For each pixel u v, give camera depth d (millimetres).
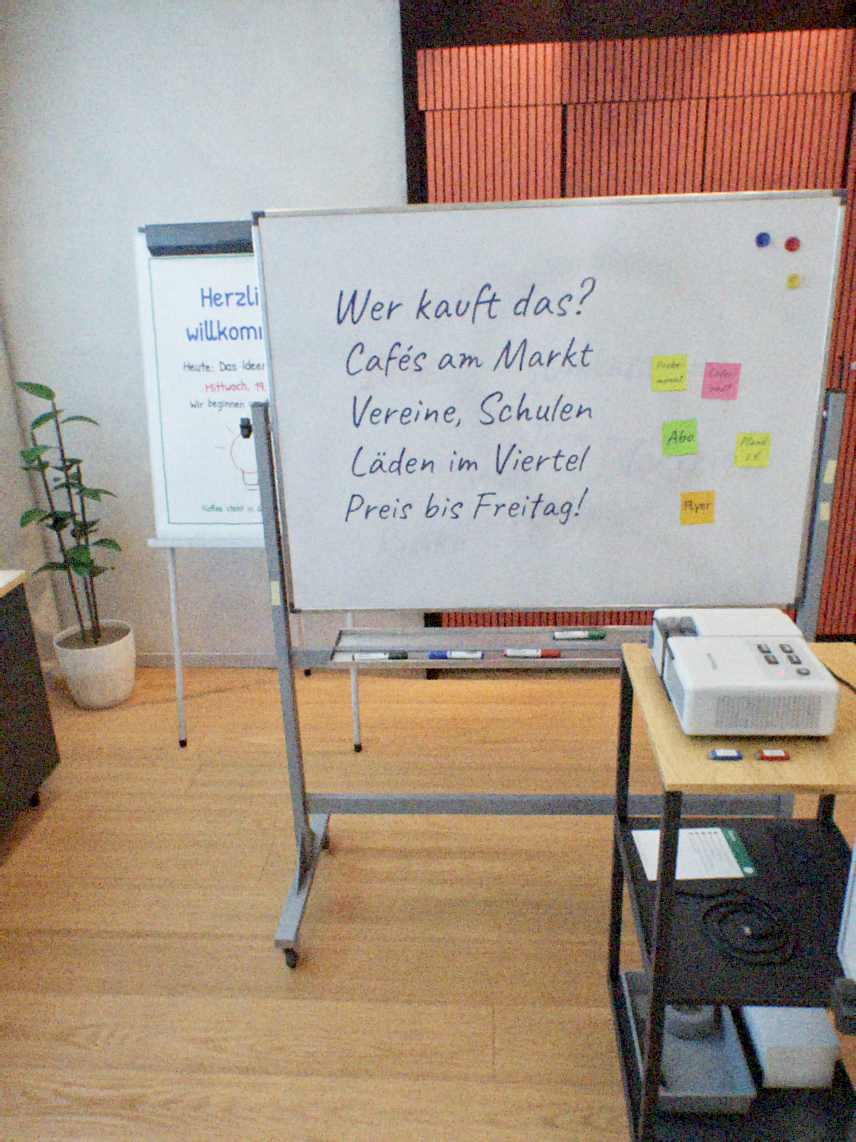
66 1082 1910
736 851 1723
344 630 2232
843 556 3358
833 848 1723
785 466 1926
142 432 3492
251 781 2992
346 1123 1800
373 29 2954
